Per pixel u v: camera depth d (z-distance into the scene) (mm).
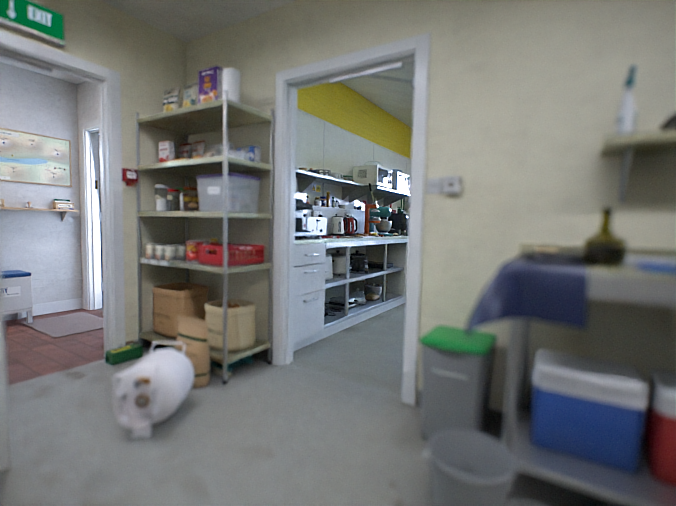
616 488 1233
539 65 1721
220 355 2401
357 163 4774
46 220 3908
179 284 3052
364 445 1726
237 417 1946
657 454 1271
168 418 1920
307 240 2930
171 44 2943
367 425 1899
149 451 1642
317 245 3057
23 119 3695
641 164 1544
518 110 1777
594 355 1664
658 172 1516
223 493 1398
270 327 2671
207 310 2513
